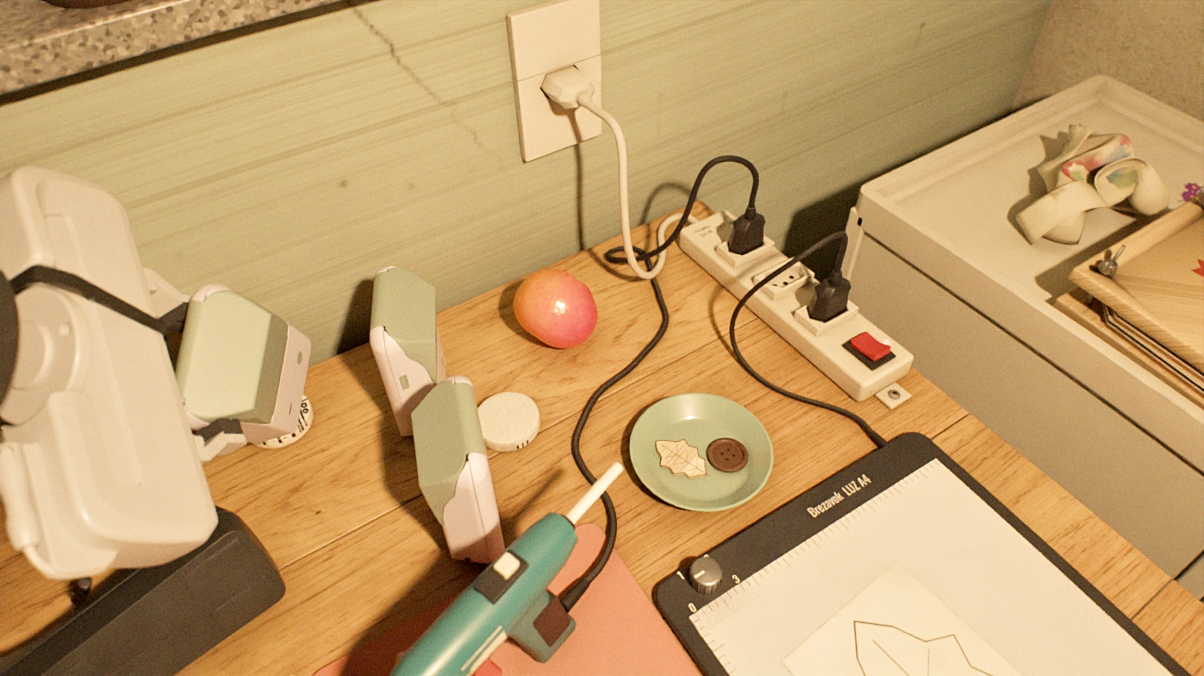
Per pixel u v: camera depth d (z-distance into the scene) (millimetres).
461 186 642
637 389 627
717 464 567
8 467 318
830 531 531
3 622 497
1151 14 895
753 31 724
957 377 725
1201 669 475
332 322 652
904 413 610
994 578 508
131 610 432
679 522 545
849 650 476
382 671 474
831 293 615
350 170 577
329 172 569
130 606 432
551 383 632
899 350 623
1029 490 563
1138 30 914
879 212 715
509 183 668
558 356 652
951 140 1054
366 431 600
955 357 716
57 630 433
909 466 567
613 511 543
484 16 564
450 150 615
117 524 337
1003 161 792
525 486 565
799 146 870
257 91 507
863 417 608
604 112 585
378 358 523
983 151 798
